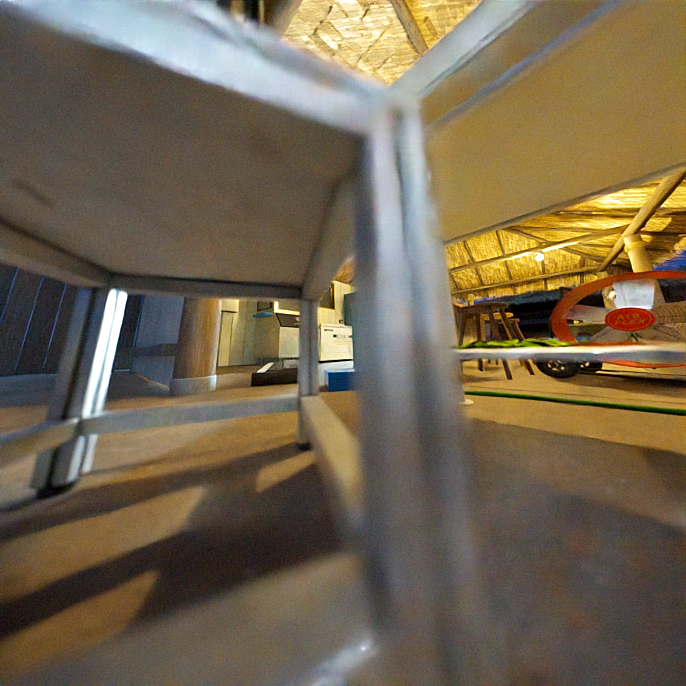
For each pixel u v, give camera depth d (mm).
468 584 82
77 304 358
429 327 102
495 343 498
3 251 236
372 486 100
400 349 93
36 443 272
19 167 165
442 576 86
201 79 92
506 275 6147
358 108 119
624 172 588
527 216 721
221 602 82
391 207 109
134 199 202
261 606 81
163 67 88
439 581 85
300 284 472
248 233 264
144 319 2425
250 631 73
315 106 109
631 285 1174
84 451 341
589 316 1304
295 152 127
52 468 315
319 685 62
